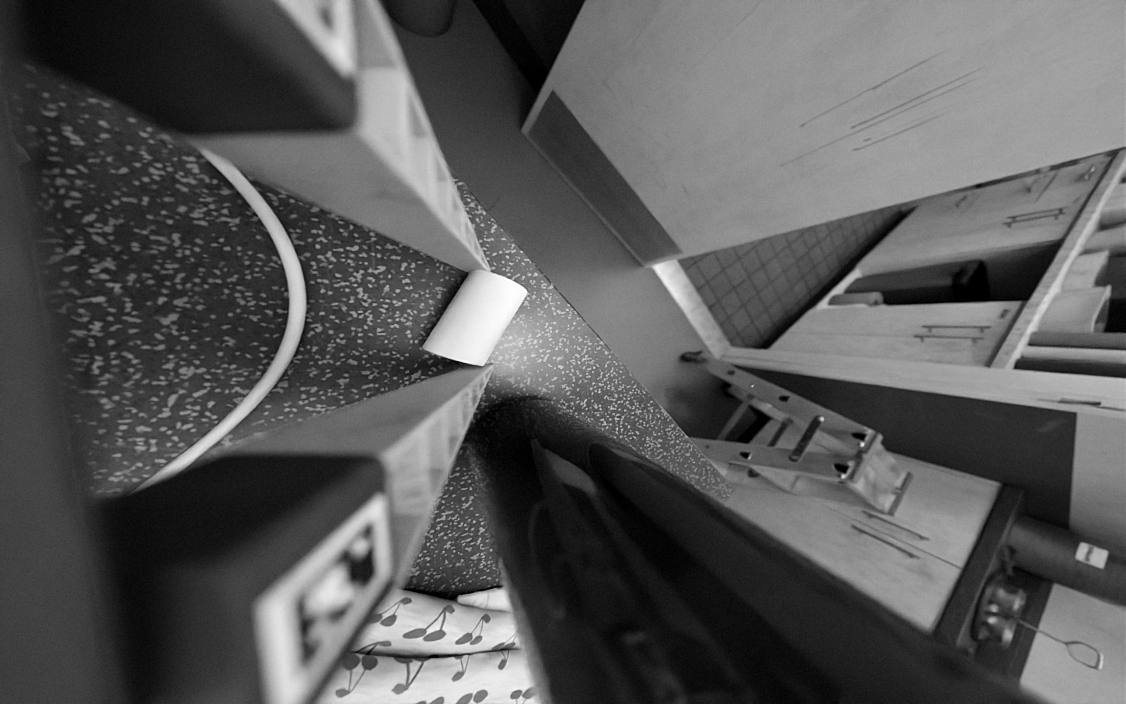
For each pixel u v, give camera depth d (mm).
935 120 496
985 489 1055
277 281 126
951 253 1615
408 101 60
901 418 1120
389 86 54
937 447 1115
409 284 147
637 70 677
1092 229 1367
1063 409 756
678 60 619
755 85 585
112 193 105
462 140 973
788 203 746
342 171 52
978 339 1108
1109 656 858
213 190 115
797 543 1179
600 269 1254
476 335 133
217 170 115
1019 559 959
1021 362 982
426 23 855
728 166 749
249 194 115
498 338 145
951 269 1573
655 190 939
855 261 2137
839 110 549
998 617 867
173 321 114
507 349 173
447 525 169
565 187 1145
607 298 1285
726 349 1657
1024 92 427
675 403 1538
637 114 763
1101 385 744
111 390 110
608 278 1276
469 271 146
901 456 1267
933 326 1214
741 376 1226
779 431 1291
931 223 1981
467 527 175
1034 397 789
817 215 732
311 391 135
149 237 109
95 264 105
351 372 141
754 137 662
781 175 699
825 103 552
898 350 1236
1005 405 841
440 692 146
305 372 134
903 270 1811
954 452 1082
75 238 102
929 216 2074
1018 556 959
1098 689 827
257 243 122
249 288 123
